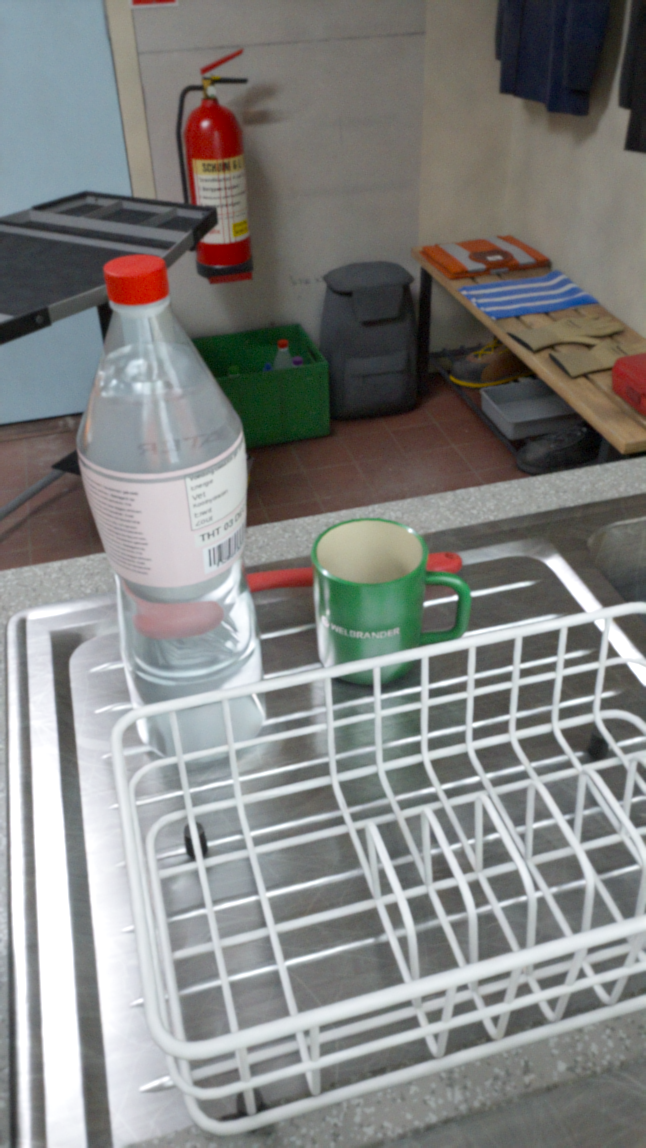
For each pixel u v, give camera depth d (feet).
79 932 1.722
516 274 8.544
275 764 2.045
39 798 1.966
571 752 1.948
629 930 1.311
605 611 1.868
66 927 1.726
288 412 8.950
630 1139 1.419
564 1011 1.599
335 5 7.964
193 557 1.718
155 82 7.934
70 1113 1.468
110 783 2.020
